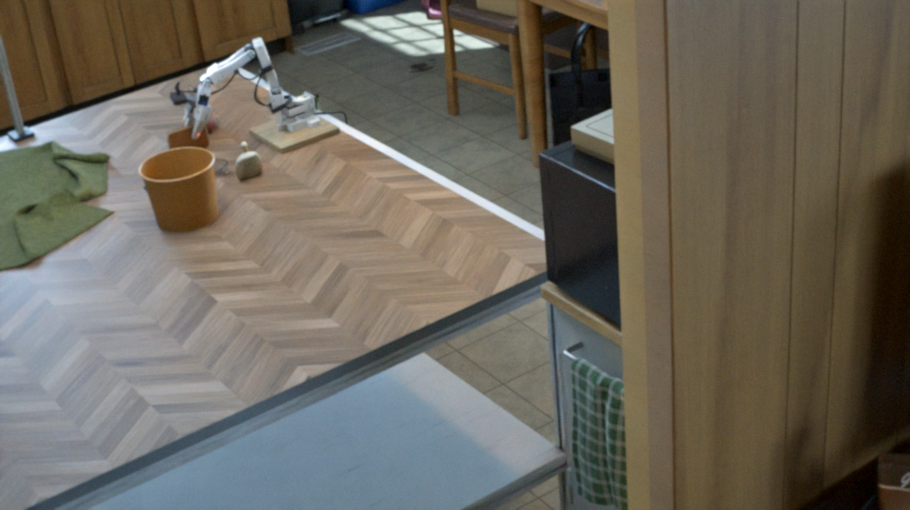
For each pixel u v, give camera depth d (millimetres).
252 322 2928
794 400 2365
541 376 3960
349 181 3459
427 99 5731
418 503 3167
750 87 2010
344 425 3451
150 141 3788
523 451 3296
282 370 2762
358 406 3515
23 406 2733
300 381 2723
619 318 2557
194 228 3313
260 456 3373
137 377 2787
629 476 2368
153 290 3083
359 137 3686
